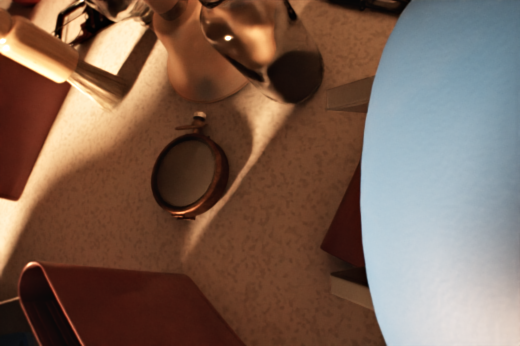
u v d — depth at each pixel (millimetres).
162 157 239
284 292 199
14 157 297
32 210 301
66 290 138
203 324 188
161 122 263
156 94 272
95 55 315
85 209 274
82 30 333
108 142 280
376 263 50
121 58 299
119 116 282
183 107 258
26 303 141
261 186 220
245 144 231
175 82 261
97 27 324
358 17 221
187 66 237
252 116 234
